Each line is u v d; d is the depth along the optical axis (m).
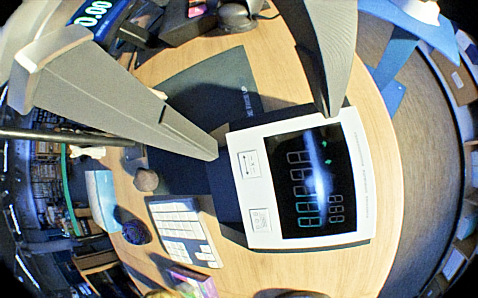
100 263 0.865
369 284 0.103
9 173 2.312
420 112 0.659
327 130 0.098
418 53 0.593
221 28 0.209
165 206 0.249
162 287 0.282
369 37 0.803
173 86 0.276
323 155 0.098
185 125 0.060
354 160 0.089
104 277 0.825
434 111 0.590
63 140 0.173
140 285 0.345
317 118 0.101
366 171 0.085
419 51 0.568
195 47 0.270
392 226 0.118
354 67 0.154
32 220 2.781
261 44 0.210
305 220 0.097
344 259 0.136
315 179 0.098
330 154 0.096
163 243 0.269
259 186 0.113
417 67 0.629
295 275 0.159
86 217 2.168
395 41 0.297
